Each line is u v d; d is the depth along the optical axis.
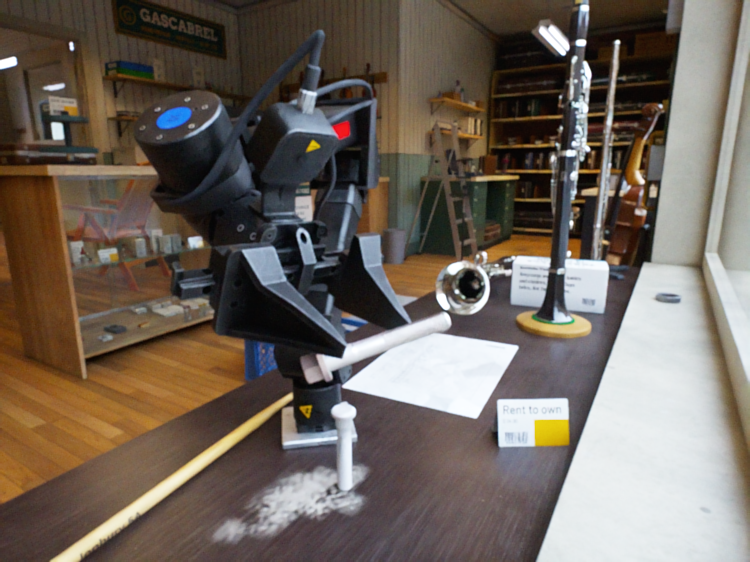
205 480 0.512
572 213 0.965
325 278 0.361
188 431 0.608
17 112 8.839
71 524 0.448
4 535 0.435
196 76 4.959
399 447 0.572
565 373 0.780
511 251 5.579
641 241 4.297
